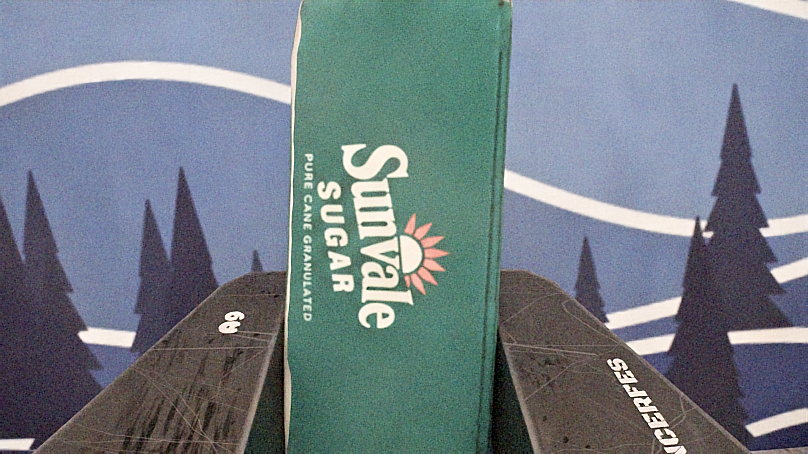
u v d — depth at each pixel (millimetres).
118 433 74
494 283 93
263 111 263
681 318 271
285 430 97
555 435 74
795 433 276
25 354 278
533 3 256
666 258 268
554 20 257
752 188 263
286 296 94
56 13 260
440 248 91
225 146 265
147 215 269
